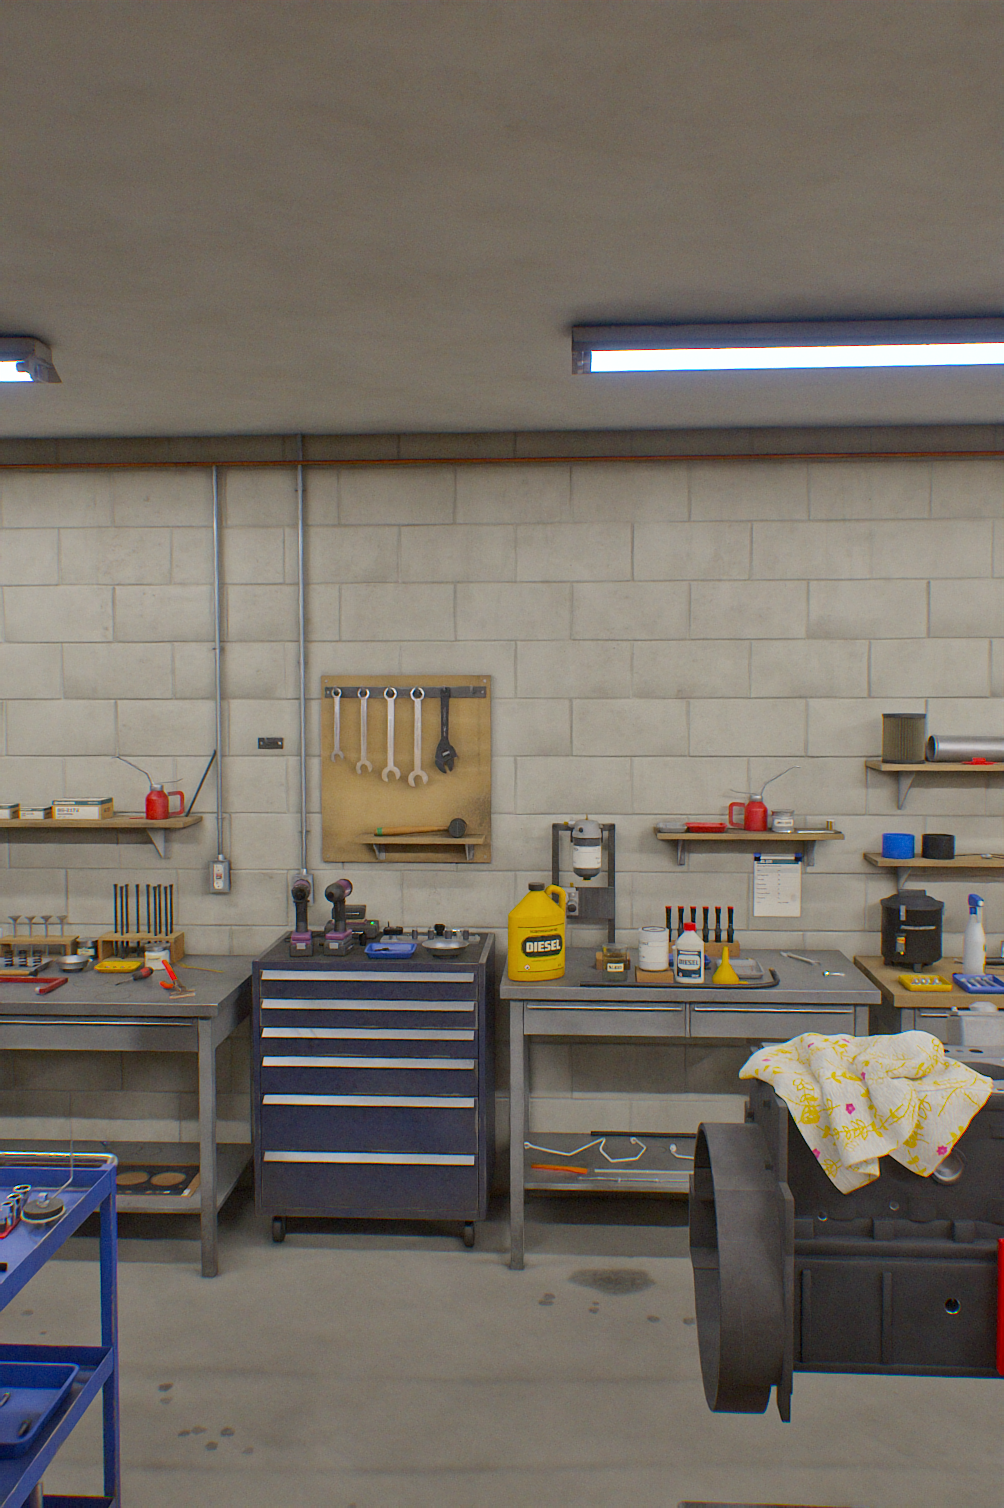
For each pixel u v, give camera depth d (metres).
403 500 4.391
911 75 1.822
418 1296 3.752
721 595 4.341
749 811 4.279
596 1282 3.837
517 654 4.394
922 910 4.087
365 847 4.443
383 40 1.719
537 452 4.354
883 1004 4.077
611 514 4.350
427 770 4.416
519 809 4.422
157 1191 4.030
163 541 4.451
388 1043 3.986
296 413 4.049
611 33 1.702
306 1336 3.524
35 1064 4.577
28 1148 4.421
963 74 1.820
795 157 2.102
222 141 2.035
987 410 4.035
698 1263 2.305
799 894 4.373
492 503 4.372
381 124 1.974
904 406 3.973
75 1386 2.376
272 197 2.267
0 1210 2.332
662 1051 4.436
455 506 4.383
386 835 4.355
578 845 4.139
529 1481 2.881
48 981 4.077
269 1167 4.031
